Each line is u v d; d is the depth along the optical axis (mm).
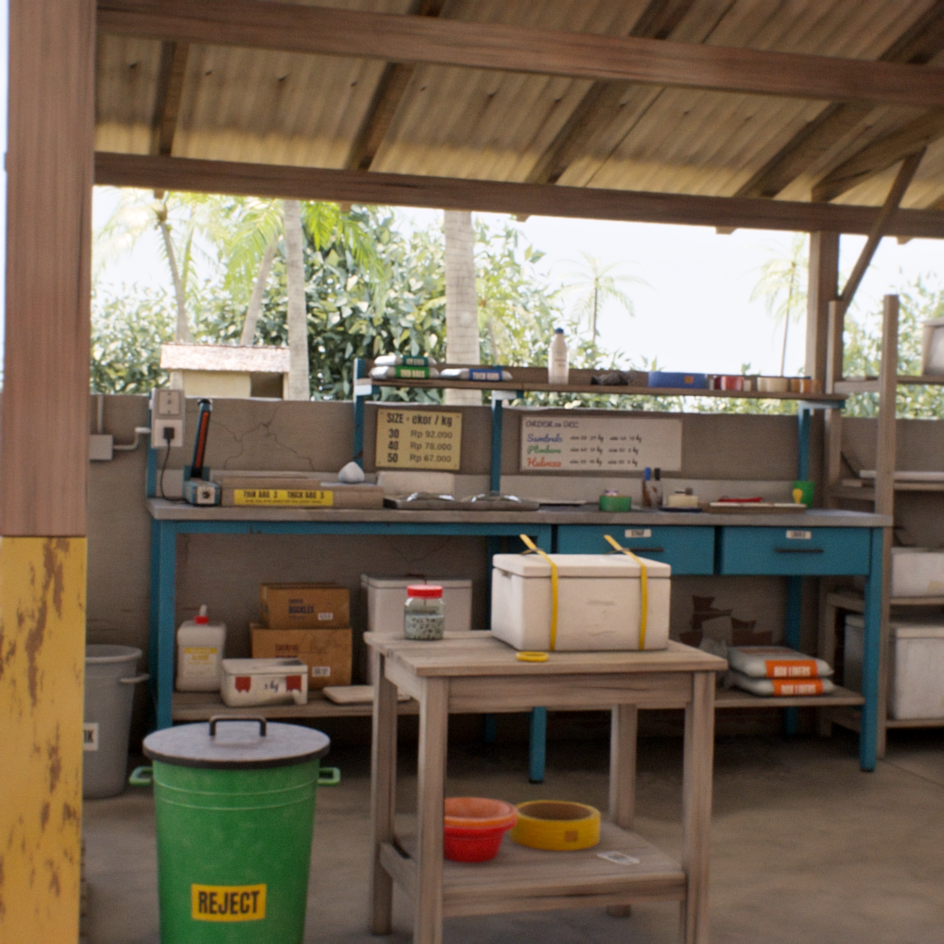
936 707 5418
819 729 5719
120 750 4536
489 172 5609
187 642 4863
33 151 1596
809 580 5751
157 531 5052
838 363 5675
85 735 4473
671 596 5611
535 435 5445
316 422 5252
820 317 5748
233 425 5179
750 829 4348
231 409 5176
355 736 5326
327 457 5265
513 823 3198
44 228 1602
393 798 3370
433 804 2979
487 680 3015
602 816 4445
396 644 3225
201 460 4865
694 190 5827
